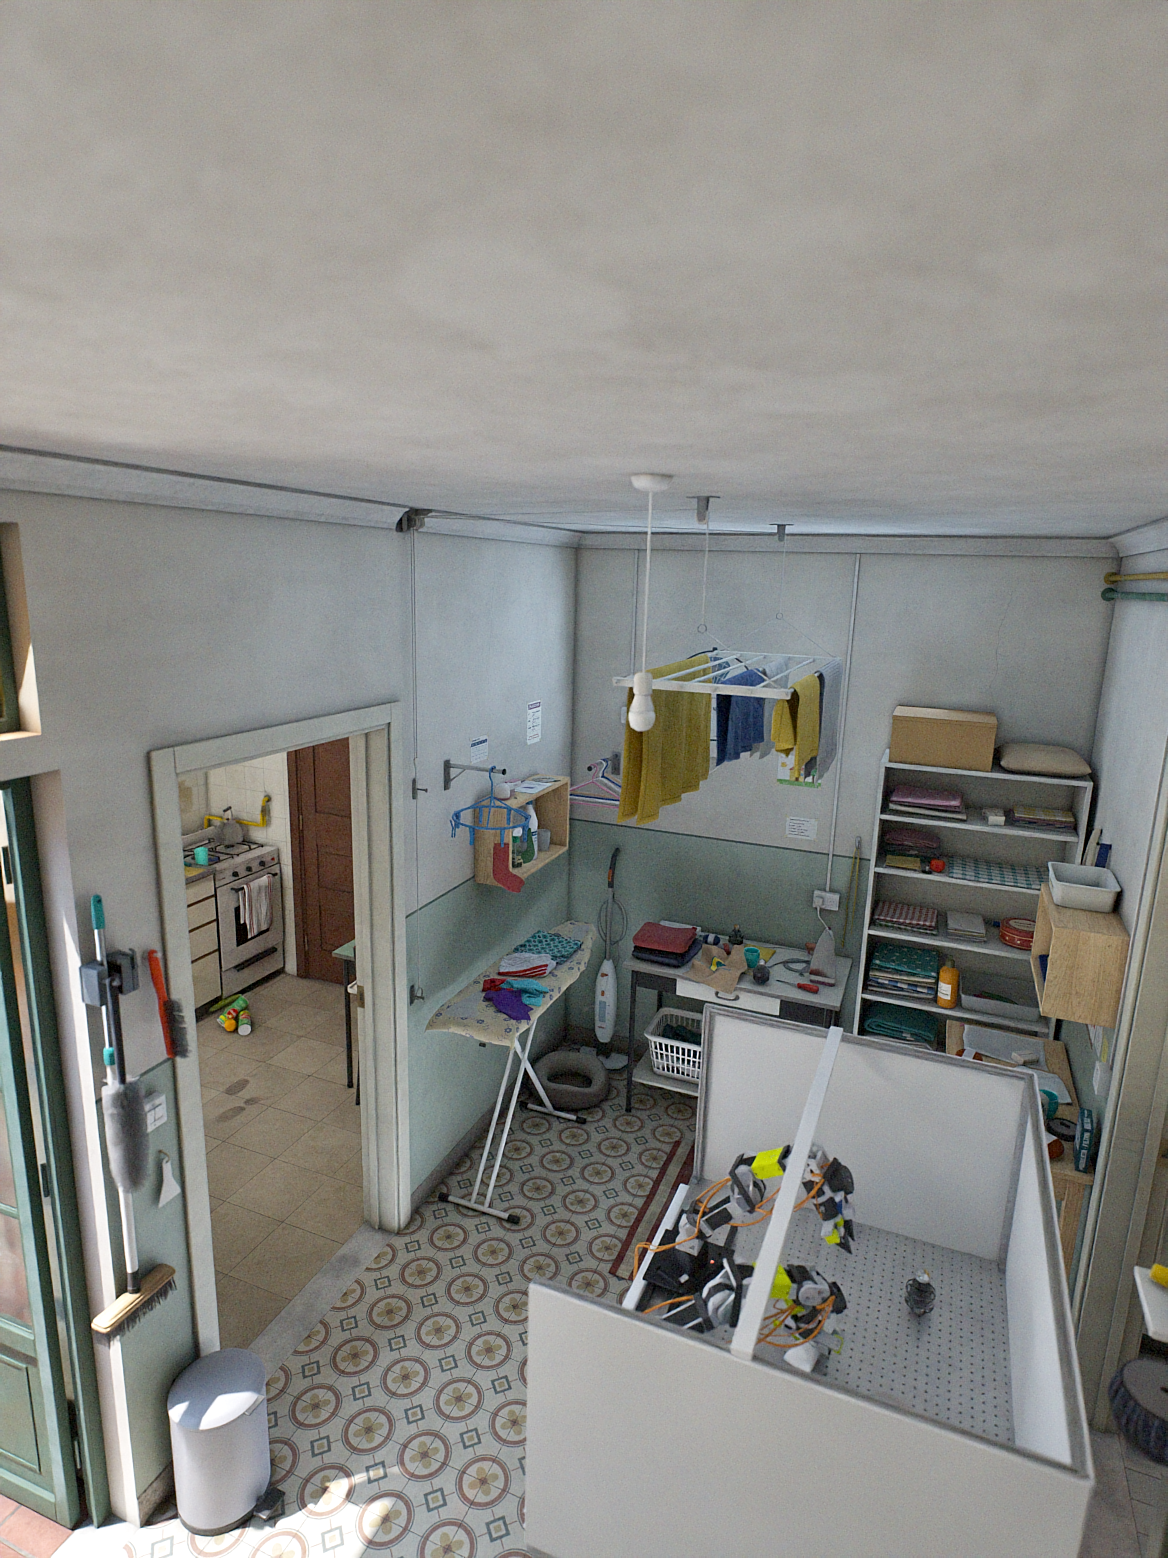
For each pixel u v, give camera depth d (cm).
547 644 424.7
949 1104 246.7
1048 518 269.7
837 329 75.3
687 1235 236.5
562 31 35.2
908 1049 246.8
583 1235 353.8
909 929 389.5
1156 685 273.8
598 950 484.3
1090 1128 274.8
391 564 301.4
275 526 248.8
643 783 273.8
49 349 91.3
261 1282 325.8
